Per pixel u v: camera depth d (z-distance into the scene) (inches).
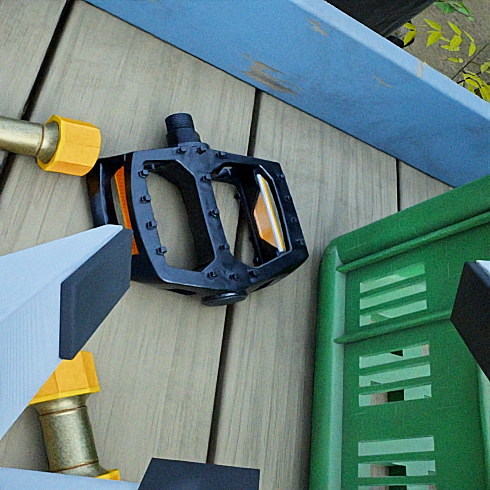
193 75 15.33
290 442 12.68
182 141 13.14
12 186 11.46
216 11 14.15
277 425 12.67
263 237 13.97
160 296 12.32
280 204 13.93
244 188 14.26
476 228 11.76
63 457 9.33
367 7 22.46
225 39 14.91
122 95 13.80
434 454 10.48
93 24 14.14
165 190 13.44
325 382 12.82
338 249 14.30
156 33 14.91
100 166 12.21
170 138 13.28
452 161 18.71
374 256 13.24
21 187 11.56
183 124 13.36
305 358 13.78
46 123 11.83
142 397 11.28
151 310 12.09
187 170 12.75
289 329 13.85
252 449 12.12
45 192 11.79
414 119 17.07
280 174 14.11
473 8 104.88
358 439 11.90
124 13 14.41
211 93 15.44
